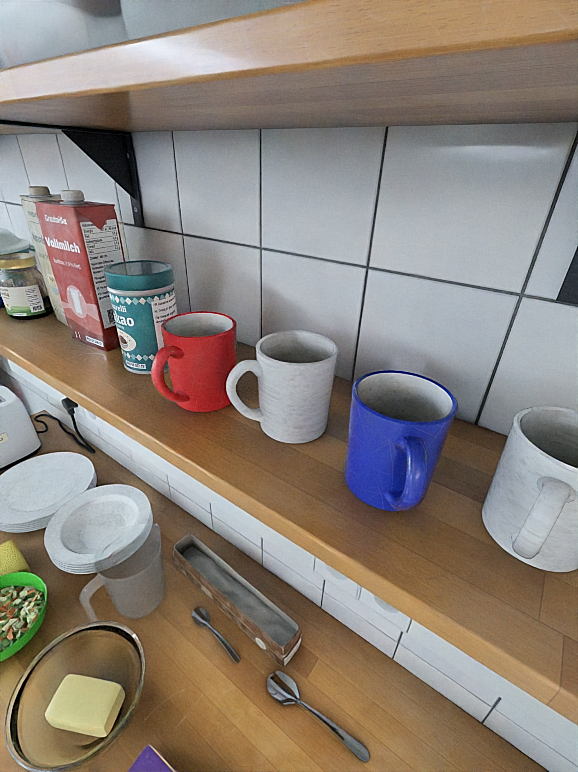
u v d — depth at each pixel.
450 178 0.345
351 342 0.478
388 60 0.140
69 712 0.574
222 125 0.403
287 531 0.302
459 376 0.413
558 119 0.269
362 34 0.140
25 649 0.690
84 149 0.522
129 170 0.582
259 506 0.312
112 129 0.515
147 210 0.605
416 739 0.599
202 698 0.635
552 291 0.334
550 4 0.110
